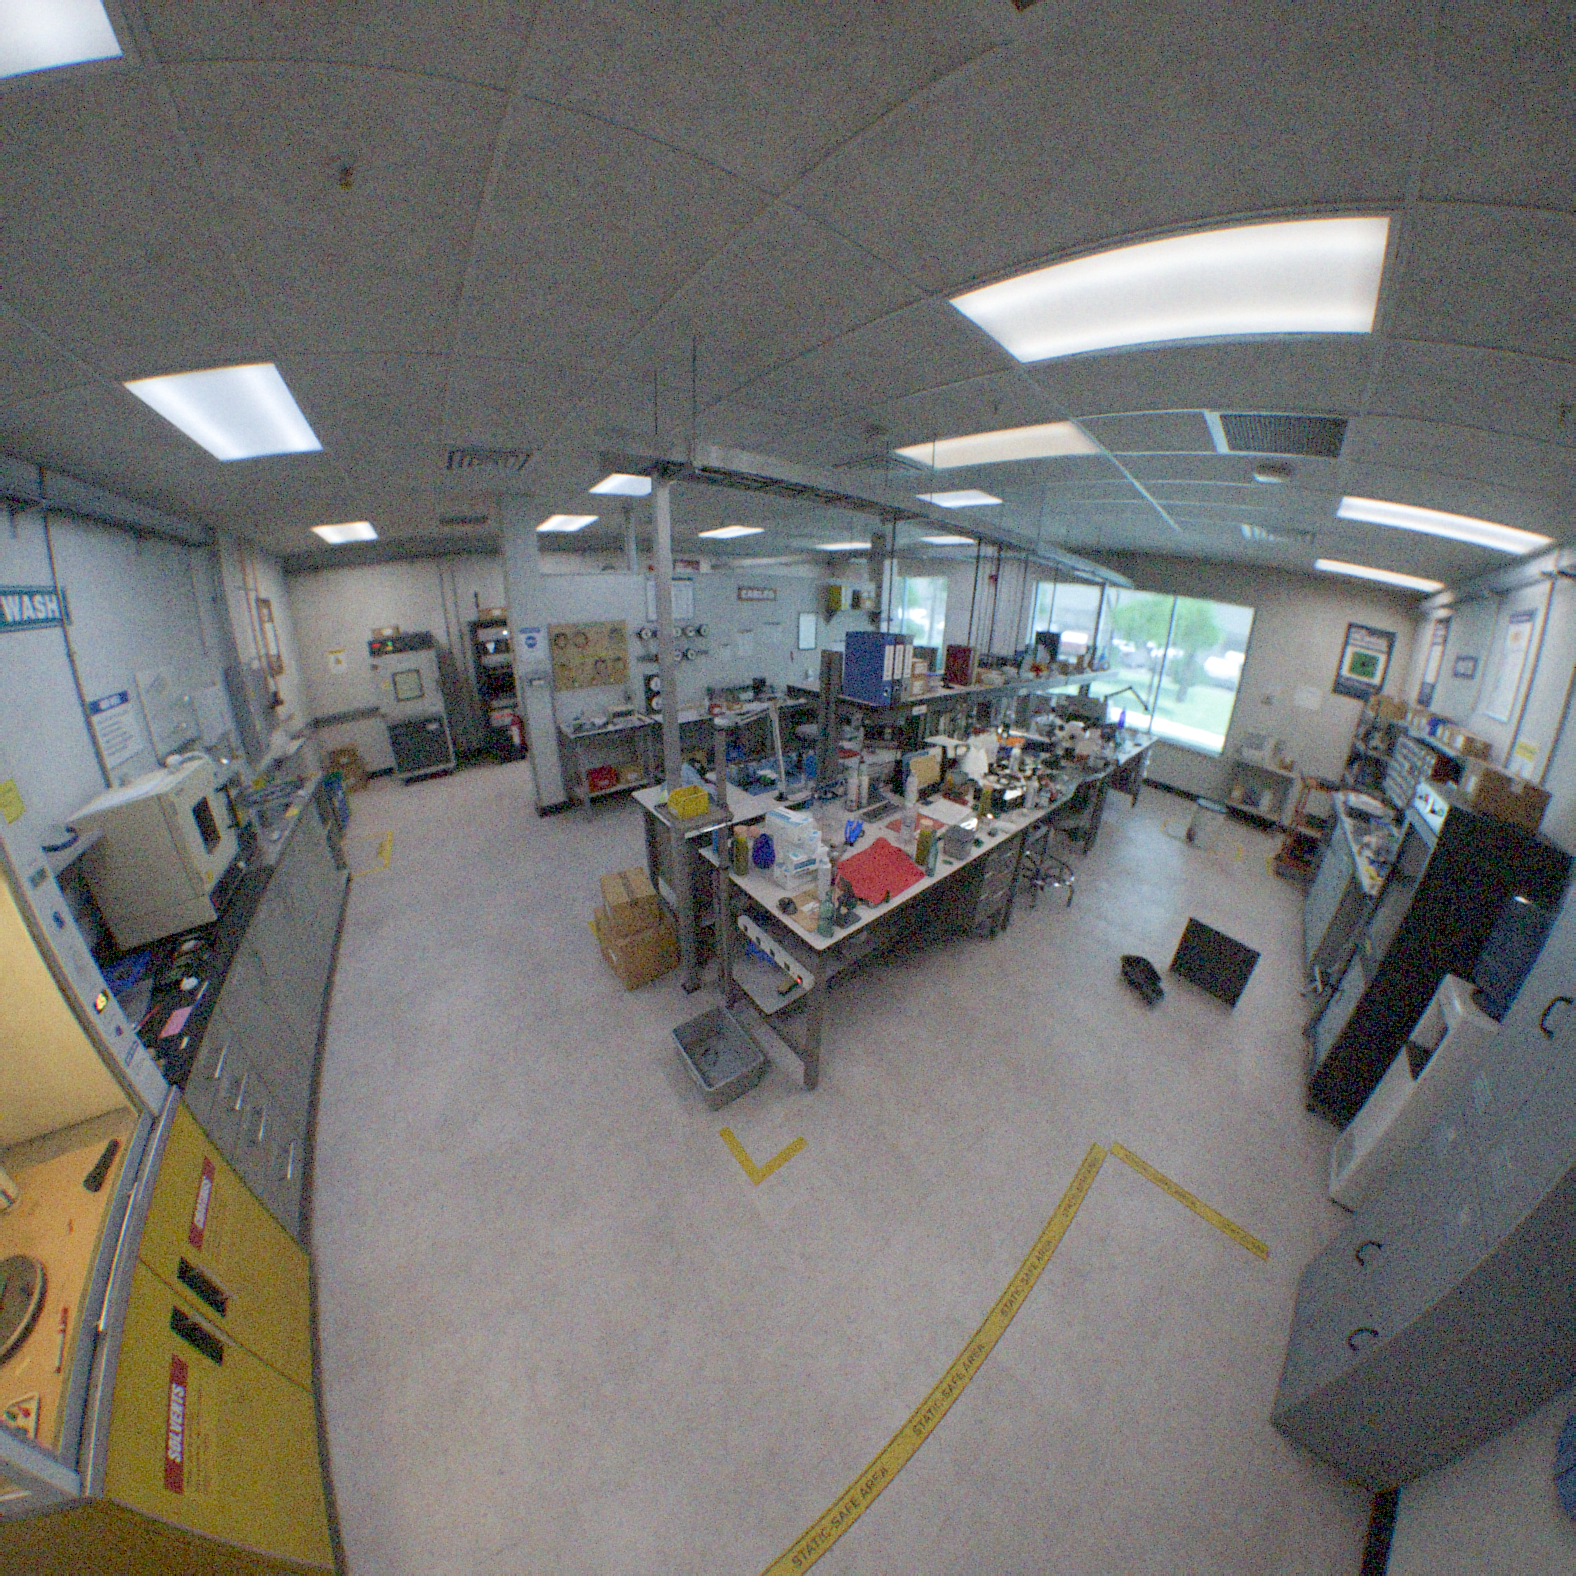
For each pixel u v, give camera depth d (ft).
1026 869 11.412
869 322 4.349
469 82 1.327
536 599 13.006
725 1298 4.418
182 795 4.281
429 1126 5.814
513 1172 5.443
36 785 2.828
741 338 4.801
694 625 16.839
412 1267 4.204
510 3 0.963
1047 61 1.262
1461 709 6.214
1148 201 1.992
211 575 8.043
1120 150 1.678
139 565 5.092
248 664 9.524
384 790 17.275
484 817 15.084
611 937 8.427
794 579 18.935
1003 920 10.142
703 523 19.026
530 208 2.450
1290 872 12.378
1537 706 3.502
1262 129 1.119
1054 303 3.482
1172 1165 5.341
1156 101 1.266
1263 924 10.061
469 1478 2.668
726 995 7.627
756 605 18.207
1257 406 4.109
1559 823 2.783
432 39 1.011
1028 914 10.788
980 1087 6.797
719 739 5.984
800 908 6.169
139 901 3.905
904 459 9.399
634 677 16.035
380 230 2.206
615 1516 2.654
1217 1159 5.273
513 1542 2.323
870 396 6.371
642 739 16.951
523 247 2.866
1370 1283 2.422
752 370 5.650
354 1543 1.909
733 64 1.516
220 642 8.490
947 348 4.739
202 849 4.595
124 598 4.705
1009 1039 7.588
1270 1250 4.050
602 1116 6.306
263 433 4.662
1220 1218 4.572
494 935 9.735
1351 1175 4.069
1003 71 1.392
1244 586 14.312
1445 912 3.798
